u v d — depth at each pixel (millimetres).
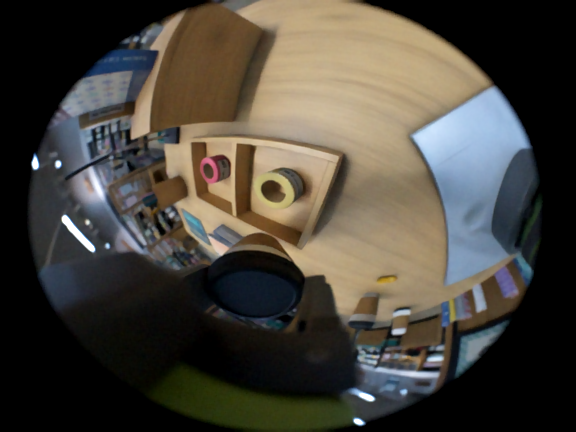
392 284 198
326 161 140
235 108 144
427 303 164
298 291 71
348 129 112
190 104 84
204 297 68
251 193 220
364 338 2301
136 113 72
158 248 2077
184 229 2615
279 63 72
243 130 166
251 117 148
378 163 119
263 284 69
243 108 141
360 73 53
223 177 206
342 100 91
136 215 2450
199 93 79
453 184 64
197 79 58
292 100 113
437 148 60
